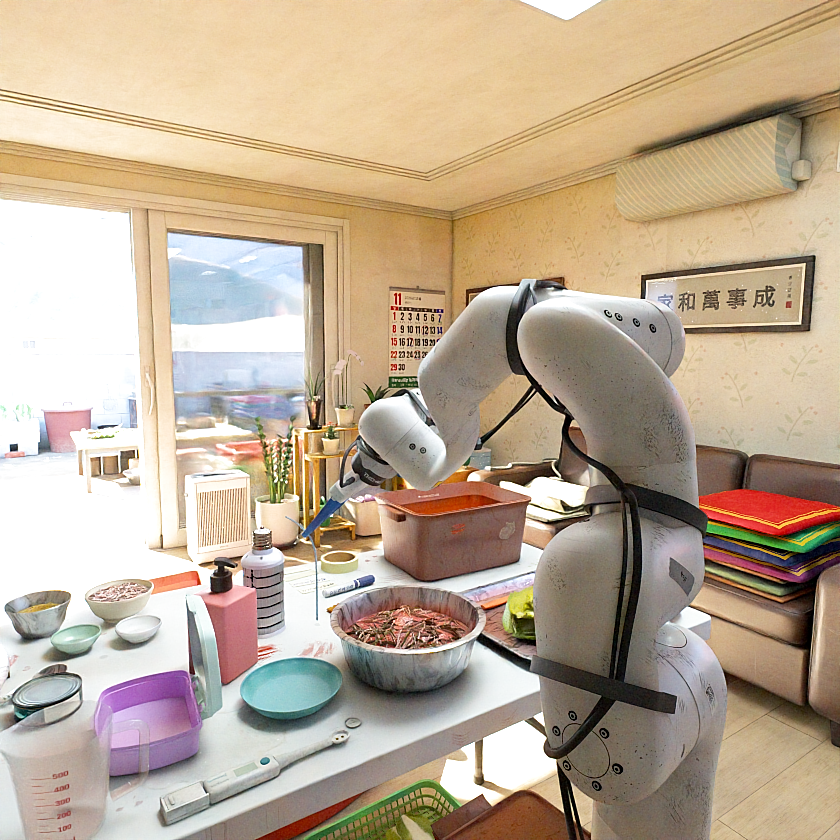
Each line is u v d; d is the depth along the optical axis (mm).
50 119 2815
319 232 4142
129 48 2143
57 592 1142
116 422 7995
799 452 2696
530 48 2126
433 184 3854
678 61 2215
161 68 2295
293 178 3766
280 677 940
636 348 467
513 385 4238
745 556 2121
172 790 707
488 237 4369
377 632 957
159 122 2823
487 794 1722
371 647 867
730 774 1809
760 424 2831
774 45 2043
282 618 1107
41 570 3422
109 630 1106
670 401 466
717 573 2203
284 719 839
